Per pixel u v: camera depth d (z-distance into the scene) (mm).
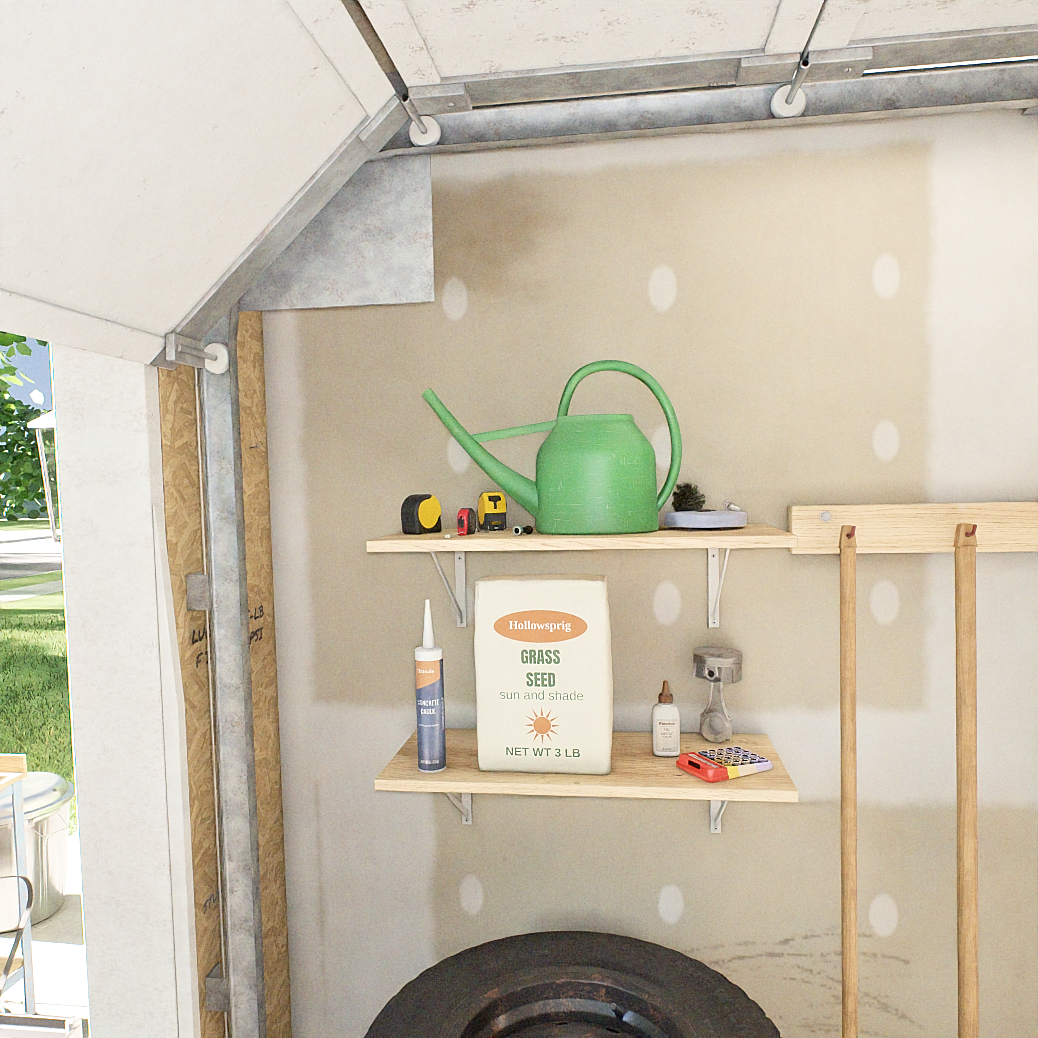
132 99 819
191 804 1368
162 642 1280
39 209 840
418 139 1242
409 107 1150
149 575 1273
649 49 1066
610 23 1002
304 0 876
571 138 1218
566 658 1374
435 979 1449
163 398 1303
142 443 1261
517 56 1076
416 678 1415
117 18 736
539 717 1387
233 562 1346
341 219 1288
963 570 1429
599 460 1359
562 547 1321
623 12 979
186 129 907
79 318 1010
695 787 1320
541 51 1064
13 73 703
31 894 2761
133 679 1288
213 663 1338
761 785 1322
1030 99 1124
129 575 1278
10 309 909
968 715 1432
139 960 1318
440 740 1417
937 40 1044
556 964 1504
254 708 1603
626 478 1365
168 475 1314
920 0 968
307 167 1135
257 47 890
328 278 1297
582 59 1087
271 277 1309
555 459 1384
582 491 1366
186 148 930
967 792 1436
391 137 1196
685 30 1022
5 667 8308
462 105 1161
